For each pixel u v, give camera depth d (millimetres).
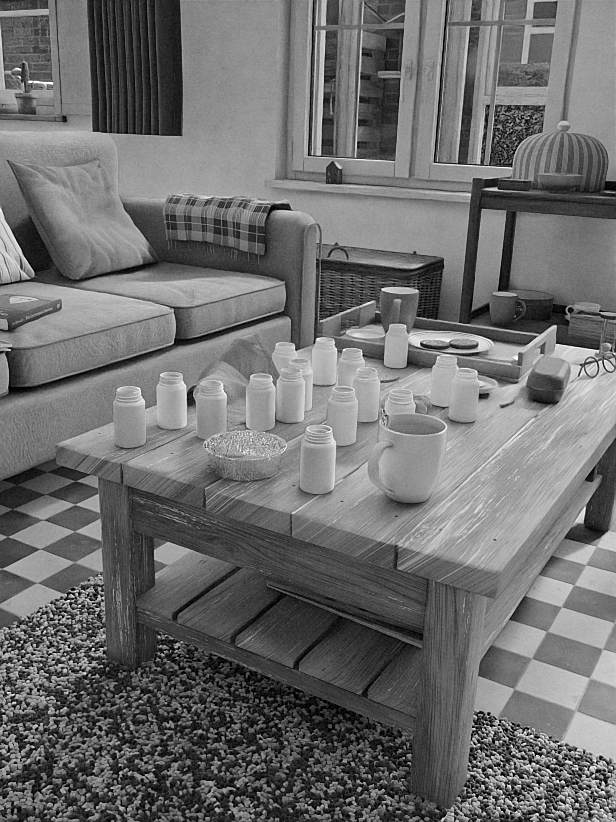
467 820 1113
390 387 1614
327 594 1148
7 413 1783
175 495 1174
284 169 3614
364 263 2988
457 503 1122
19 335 1852
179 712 1295
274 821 1100
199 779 1163
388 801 1137
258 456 1255
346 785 1160
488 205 2671
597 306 2875
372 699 1158
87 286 2429
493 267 3177
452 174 3230
